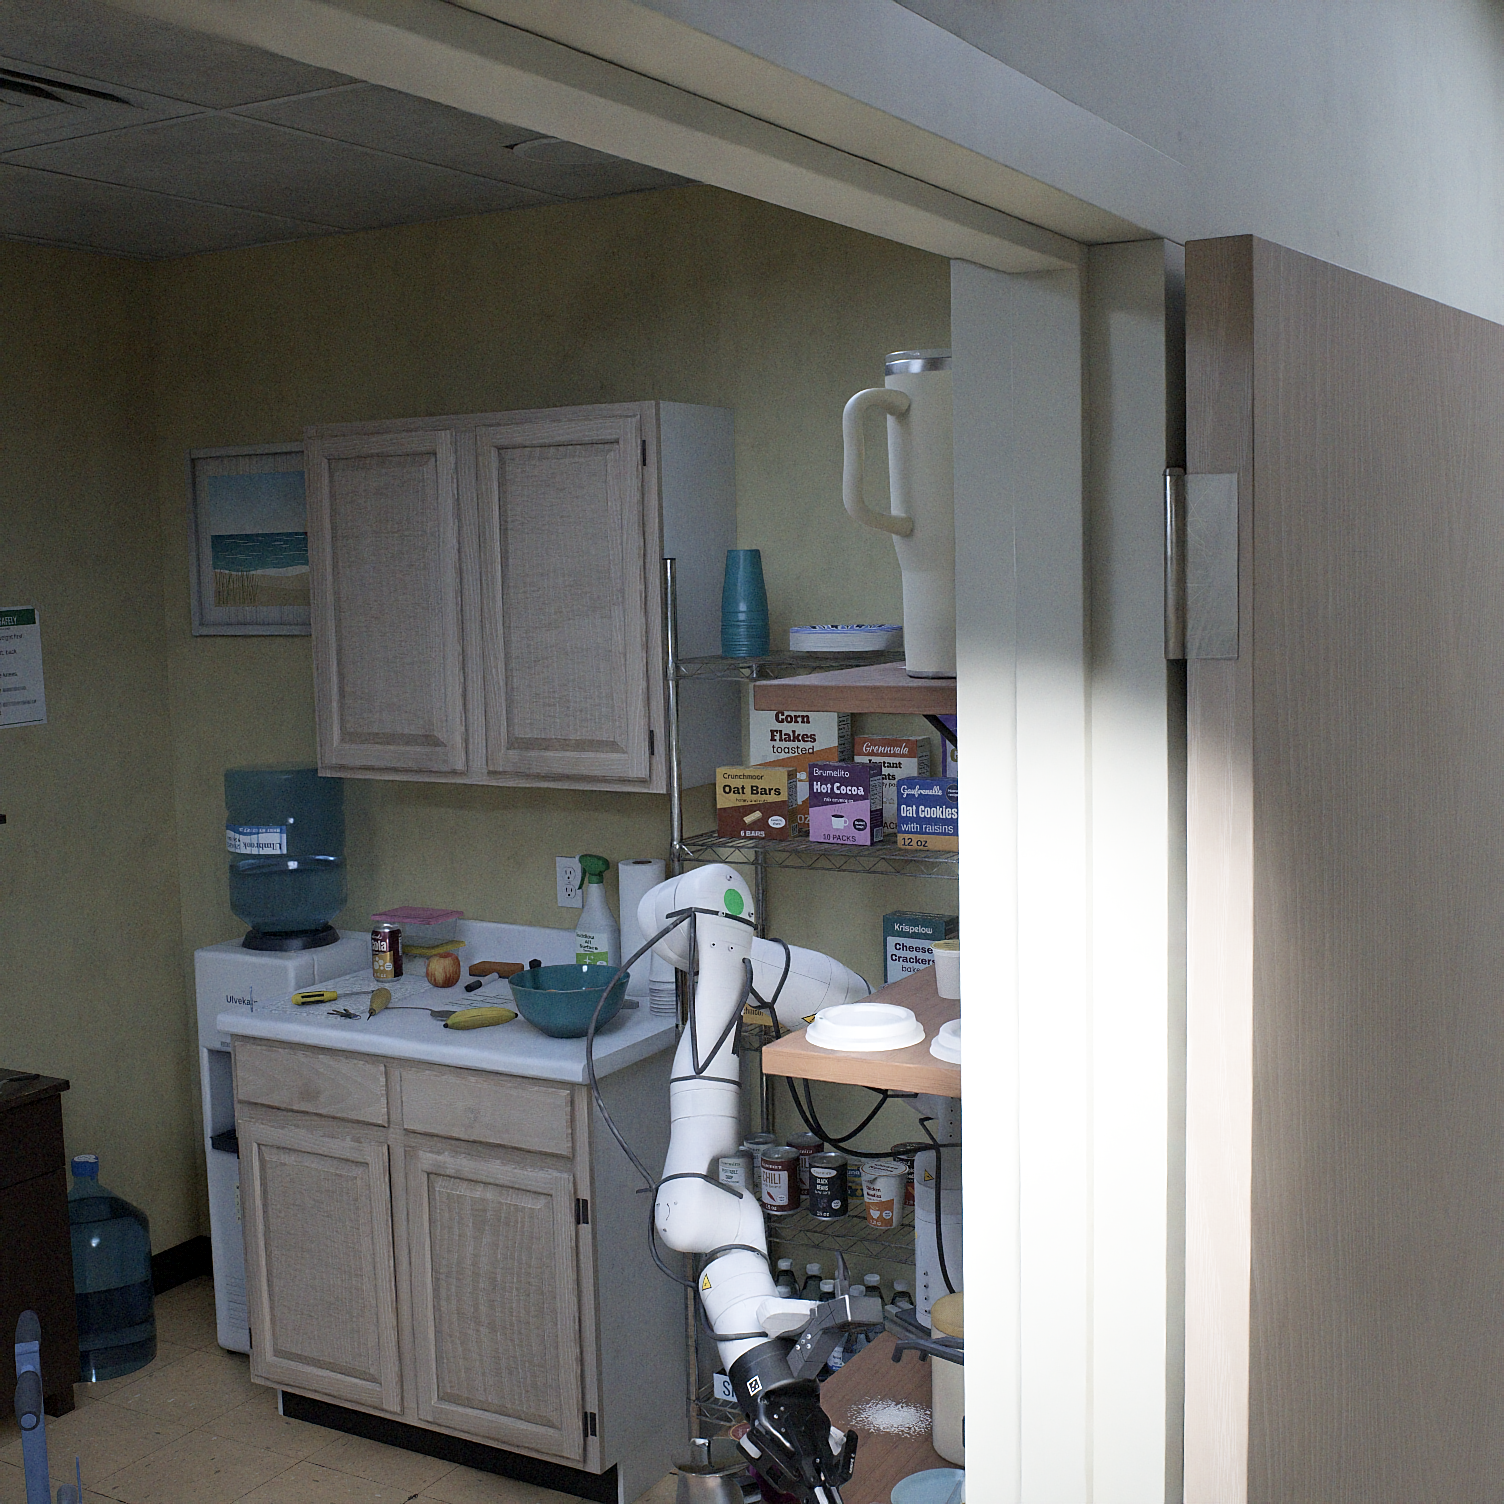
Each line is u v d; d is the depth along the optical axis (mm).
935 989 1690
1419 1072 1502
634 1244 3662
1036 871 1228
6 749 4349
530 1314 3596
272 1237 3910
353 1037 3739
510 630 3841
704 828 4041
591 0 637
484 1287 3645
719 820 3697
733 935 1942
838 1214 3643
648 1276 3710
